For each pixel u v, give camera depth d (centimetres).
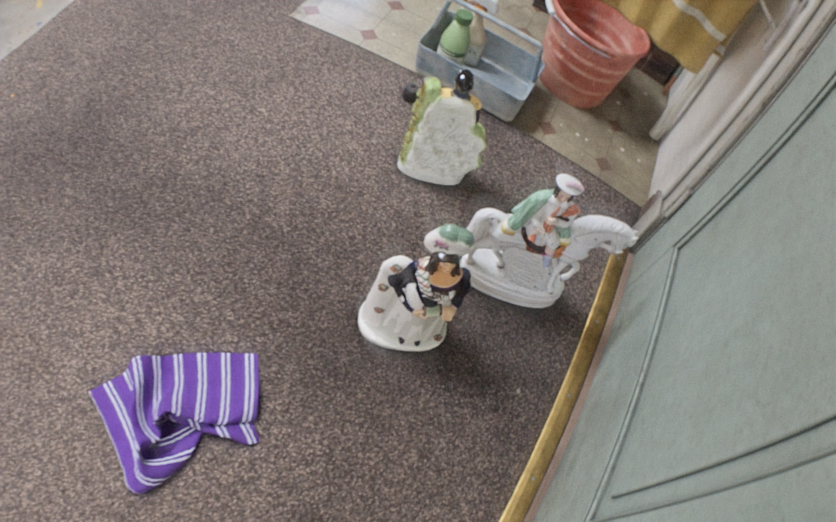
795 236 53.8
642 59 142.7
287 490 102.7
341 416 107.6
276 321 113.3
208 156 125.7
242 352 111.0
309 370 110.3
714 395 61.4
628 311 108.8
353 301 115.3
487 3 120.1
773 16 74.4
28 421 104.7
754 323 58.1
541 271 107.2
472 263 113.5
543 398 110.1
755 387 52.3
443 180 124.1
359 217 121.8
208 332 112.0
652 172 131.8
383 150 128.2
